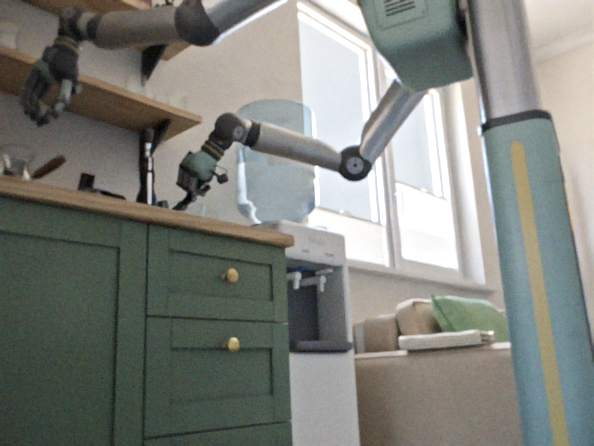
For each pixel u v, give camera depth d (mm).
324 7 2951
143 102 1624
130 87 1836
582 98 3871
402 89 1450
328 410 1646
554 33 3902
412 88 1277
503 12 1044
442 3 1074
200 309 1261
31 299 1010
